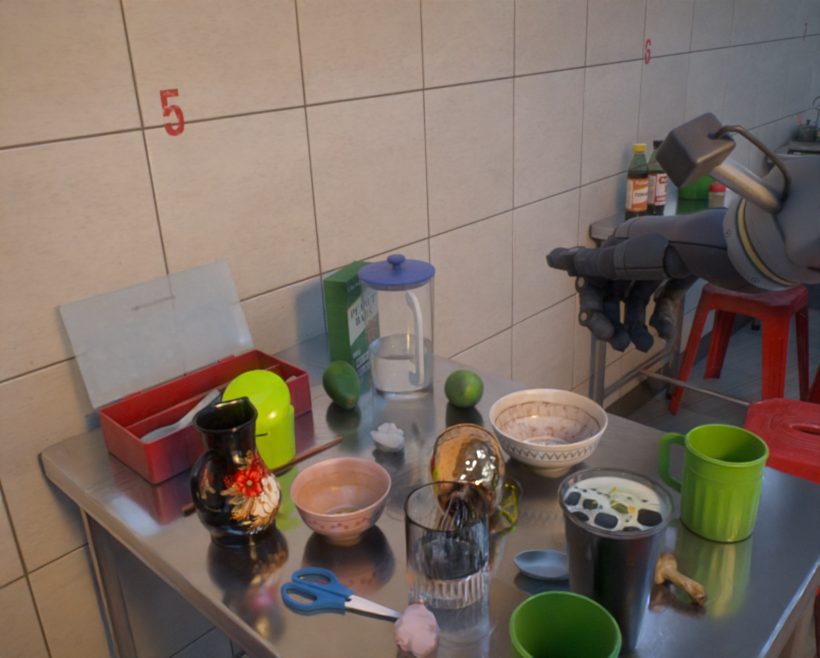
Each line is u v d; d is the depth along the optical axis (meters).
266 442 0.953
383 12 1.360
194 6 1.095
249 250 1.263
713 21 2.351
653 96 2.175
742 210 0.411
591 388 2.306
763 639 0.678
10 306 1.001
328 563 0.803
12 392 1.029
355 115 1.366
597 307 0.528
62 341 1.064
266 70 1.208
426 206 1.564
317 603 0.739
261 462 0.835
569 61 1.825
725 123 2.597
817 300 3.470
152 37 1.060
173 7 1.073
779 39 2.793
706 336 2.927
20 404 1.041
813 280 0.396
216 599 0.761
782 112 2.987
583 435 0.981
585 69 1.885
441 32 1.480
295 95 1.261
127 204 1.089
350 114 1.357
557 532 0.833
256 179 1.241
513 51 1.658
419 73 1.462
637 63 2.065
